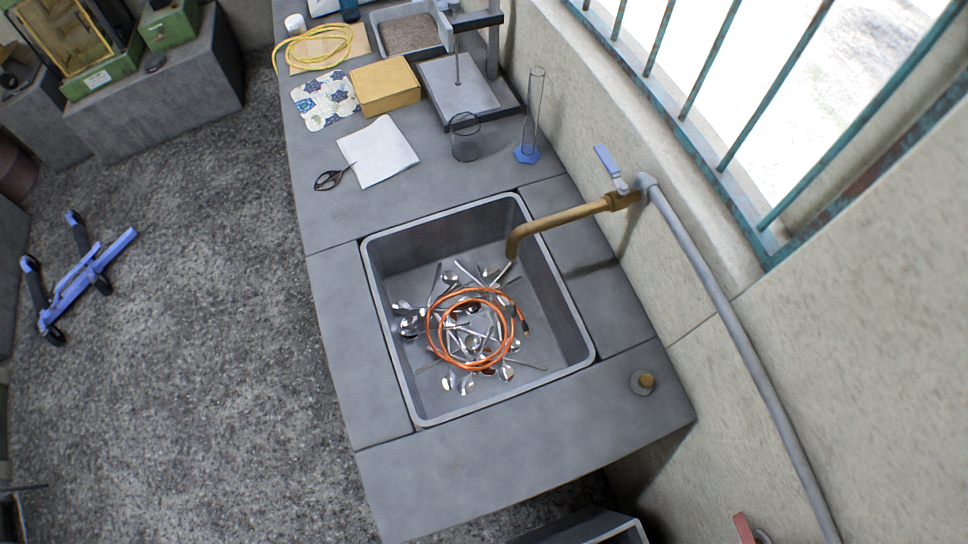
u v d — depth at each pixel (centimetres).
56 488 135.0
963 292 23.8
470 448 72.6
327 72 115.2
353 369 78.8
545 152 100.8
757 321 52.1
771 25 274.3
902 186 27.5
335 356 79.9
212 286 179.7
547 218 68.2
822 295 40.0
